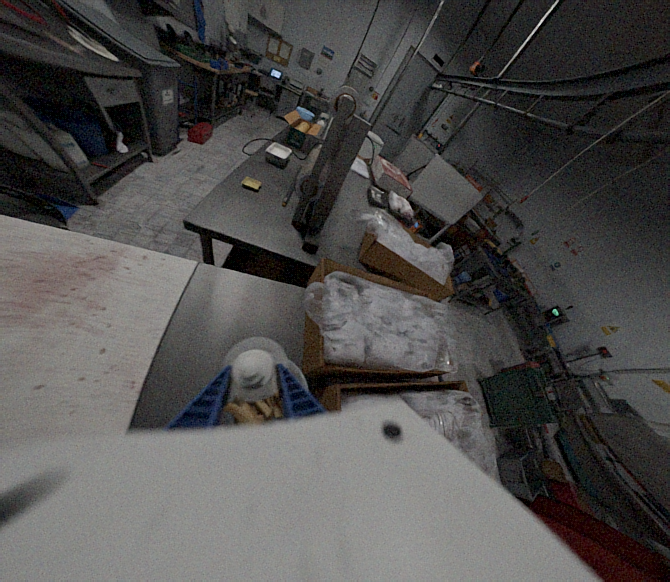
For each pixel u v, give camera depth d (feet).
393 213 5.279
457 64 11.044
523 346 13.143
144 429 1.094
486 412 6.970
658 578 3.252
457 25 9.391
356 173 5.837
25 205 2.510
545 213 13.703
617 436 4.508
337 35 10.081
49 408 0.894
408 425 0.175
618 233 9.172
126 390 1.150
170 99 4.827
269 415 1.416
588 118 8.360
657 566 3.475
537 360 11.386
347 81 12.586
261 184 3.184
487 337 10.392
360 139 1.938
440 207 9.446
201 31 6.374
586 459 4.927
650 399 7.391
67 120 3.475
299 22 9.461
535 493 4.725
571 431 5.439
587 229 10.677
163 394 1.263
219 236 2.315
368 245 3.111
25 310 1.033
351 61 11.488
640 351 7.824
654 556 3.545
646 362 7.634
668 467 3.970
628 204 8.989
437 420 1.440
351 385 1.522
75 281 1.264
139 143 4.836
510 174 17.082
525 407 5.750
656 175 8.469
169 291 1.654
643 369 7.662
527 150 15.327
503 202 17.659
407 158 10.272
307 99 13.823
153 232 4.451
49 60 2.514
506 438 6.766
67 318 1.134
